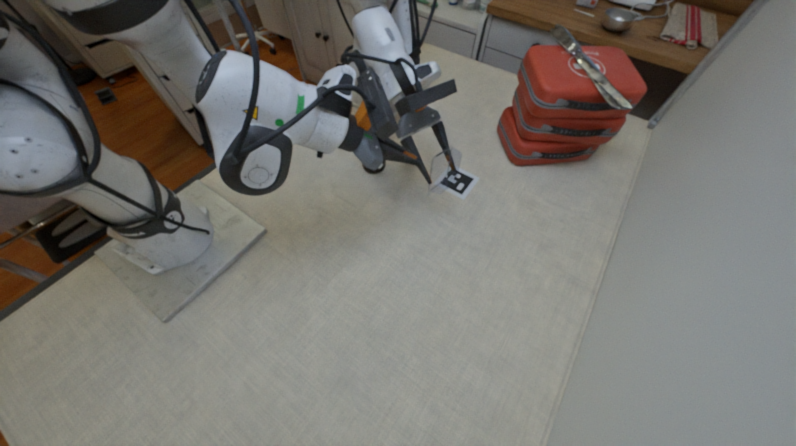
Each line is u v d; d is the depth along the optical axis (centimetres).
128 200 45.1
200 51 38.1
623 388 39.8
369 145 47.3
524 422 51.5
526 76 71.2
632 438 33.7
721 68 69.3
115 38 29.0
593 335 55.6
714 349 30.3
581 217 75.2
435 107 99.1
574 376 53.7
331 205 76.6
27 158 33.6
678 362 33.6
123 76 231.6
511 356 57.3
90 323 60.1
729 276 33.6
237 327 59.8
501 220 74.5
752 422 23.5
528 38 114.0
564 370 56.0
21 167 33.6
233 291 63.9
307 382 54.6
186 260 65.0
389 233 72.2
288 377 55.0
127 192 49.3
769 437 22.0
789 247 28.8
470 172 83.2
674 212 52.9
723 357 28.9
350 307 62.2
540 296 63.8
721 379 27.8
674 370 33.5
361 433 50.5
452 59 115.4
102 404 52.5
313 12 176.3
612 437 36.7
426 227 73.2
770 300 27.7
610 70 68.0
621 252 64.4
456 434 50.5
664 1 114.0
